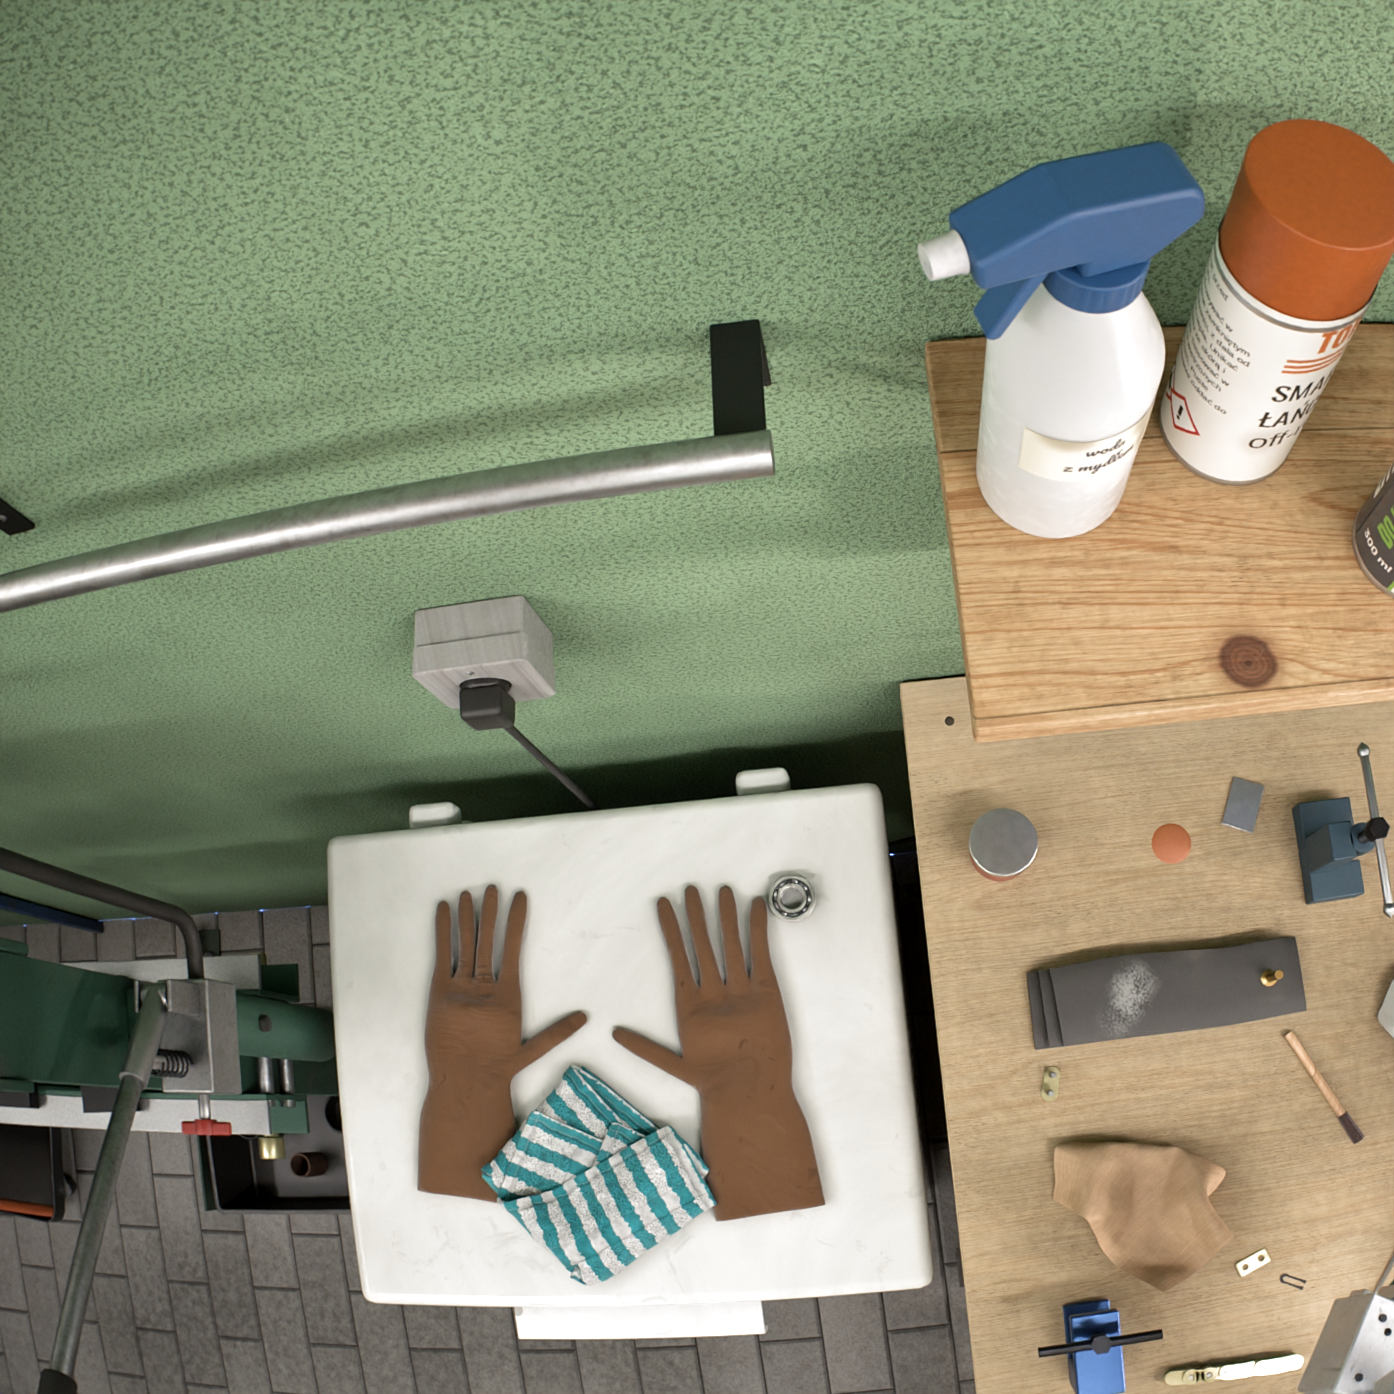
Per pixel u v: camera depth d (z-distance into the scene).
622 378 0.620
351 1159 1.108
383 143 0.416
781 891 1.159
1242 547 0.585
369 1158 1.108
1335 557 0.584
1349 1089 1.062
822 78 0.426
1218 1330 1.011
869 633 1.035
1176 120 0.463
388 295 0.514
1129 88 0.443
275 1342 1.821
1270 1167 1.047
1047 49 0.419
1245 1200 1.040
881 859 1.180
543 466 0.544
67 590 0.541
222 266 0.462
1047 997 1.071
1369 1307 0.748
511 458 0.682
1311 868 1.079
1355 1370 0.728
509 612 0.865
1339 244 0.403
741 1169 1.096
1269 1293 1.018
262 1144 1.238
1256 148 0.414
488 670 0.863
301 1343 1.822
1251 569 0.582
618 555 0.831
